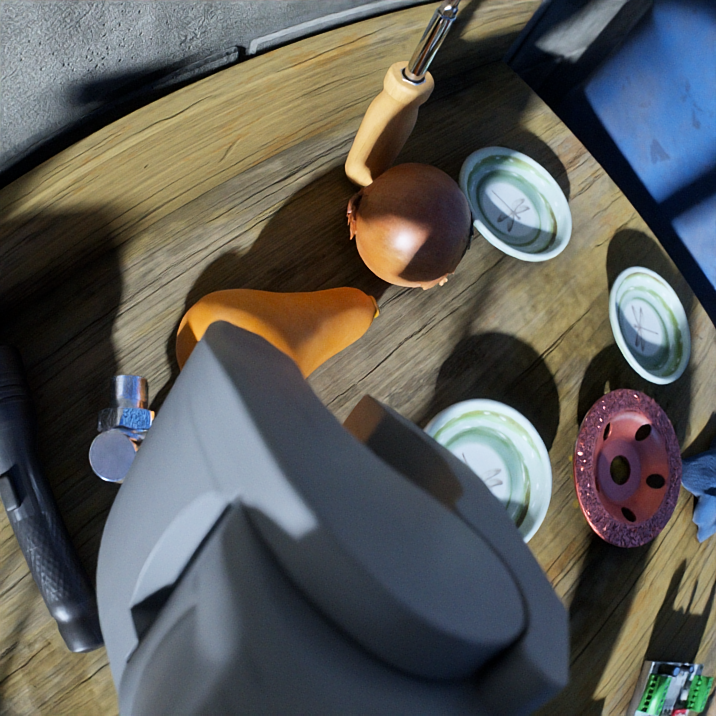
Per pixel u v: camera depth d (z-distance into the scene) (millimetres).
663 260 432
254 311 250
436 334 345
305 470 85
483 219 369
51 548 224
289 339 257
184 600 82
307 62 273
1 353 235
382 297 342
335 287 336
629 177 563
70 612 217
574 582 321
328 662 65
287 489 80
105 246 294
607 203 429
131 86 269
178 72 285
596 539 334
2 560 237
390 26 299
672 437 354
